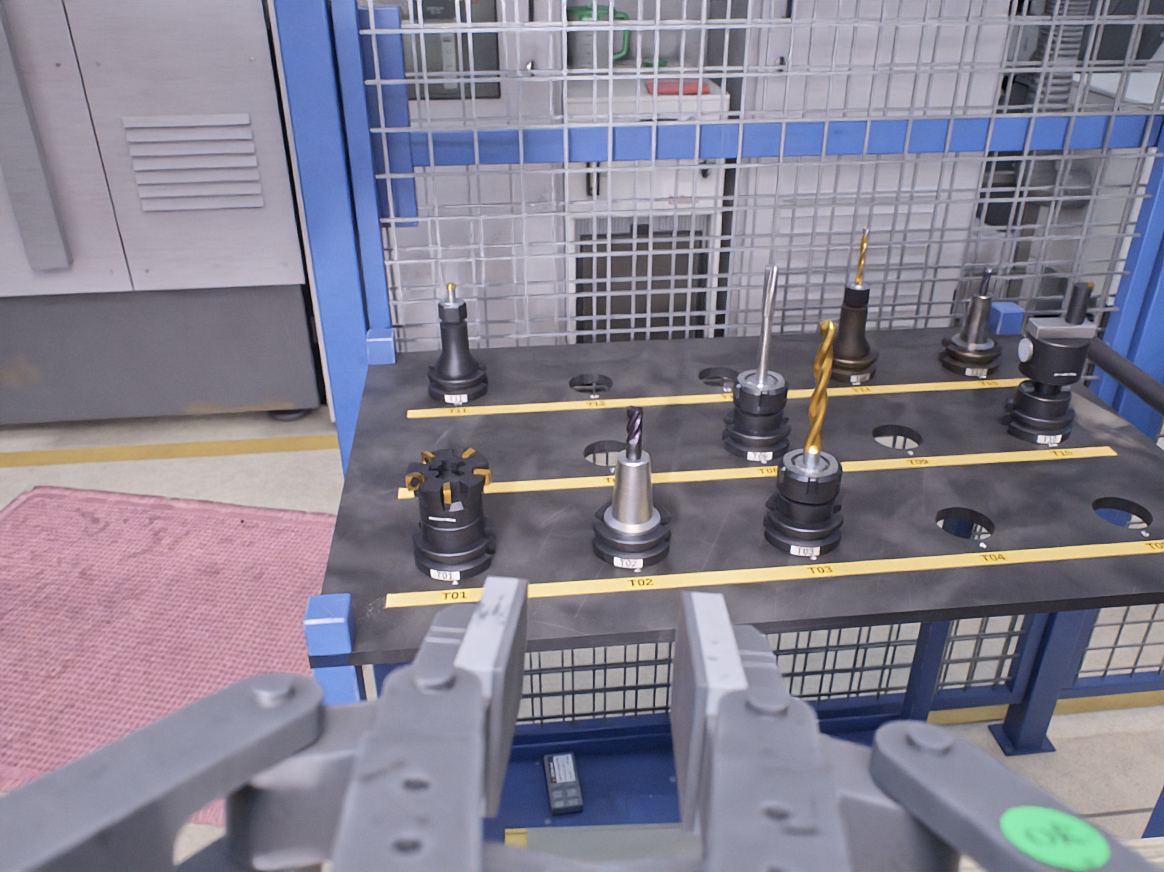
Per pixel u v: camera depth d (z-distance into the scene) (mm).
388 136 1086
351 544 775
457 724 110
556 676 1800
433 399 994
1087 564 750
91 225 2287
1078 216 2710
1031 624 1514
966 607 707
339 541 778
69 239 2297
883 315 2615
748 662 143
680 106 1119
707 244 2519
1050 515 809
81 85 2135
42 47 2089
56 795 92
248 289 2447
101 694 1754
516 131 1100
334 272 1099
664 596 717
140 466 2457
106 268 2341
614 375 1043
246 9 2097
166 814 94
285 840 112
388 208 1126
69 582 2037
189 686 1772
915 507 820
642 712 1721
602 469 874
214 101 2182
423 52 1017
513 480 858
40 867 83
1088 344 873
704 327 1207
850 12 2219
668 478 859
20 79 2097
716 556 760
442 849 80
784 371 1051
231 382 2567
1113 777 1590
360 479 860
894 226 1172
